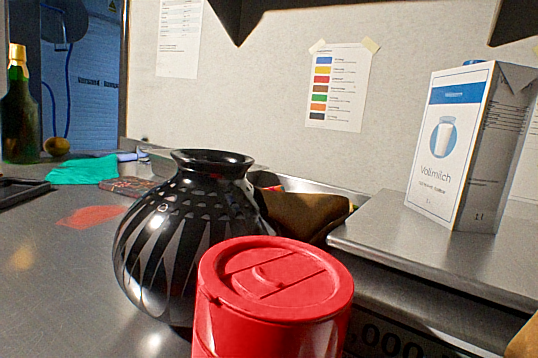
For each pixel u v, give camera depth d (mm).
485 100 291
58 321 249
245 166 254
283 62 775
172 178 262
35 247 361
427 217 361
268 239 188
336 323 126
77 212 483
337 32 692
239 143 880
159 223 223
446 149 338
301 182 745
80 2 2227
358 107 686
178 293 209
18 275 303
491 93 291
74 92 4477
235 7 799
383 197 440
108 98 4951
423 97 614
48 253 351
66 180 635
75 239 393
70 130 4548
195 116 962
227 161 302
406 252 247
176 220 222
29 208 474
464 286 213
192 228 219
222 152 308
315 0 711
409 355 194
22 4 1680
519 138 306
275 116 806
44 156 853
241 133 872
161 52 1013
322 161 749
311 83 740
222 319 122
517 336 165
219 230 223
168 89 1015
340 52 693
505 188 317
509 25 527
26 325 240
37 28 1767
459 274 218
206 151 304
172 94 1008
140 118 1113
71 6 2182
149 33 1036
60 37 2166
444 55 586
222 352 125
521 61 524
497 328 192
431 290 230
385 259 241
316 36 720
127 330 250
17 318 246
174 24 966
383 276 243
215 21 877
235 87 865
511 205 556
